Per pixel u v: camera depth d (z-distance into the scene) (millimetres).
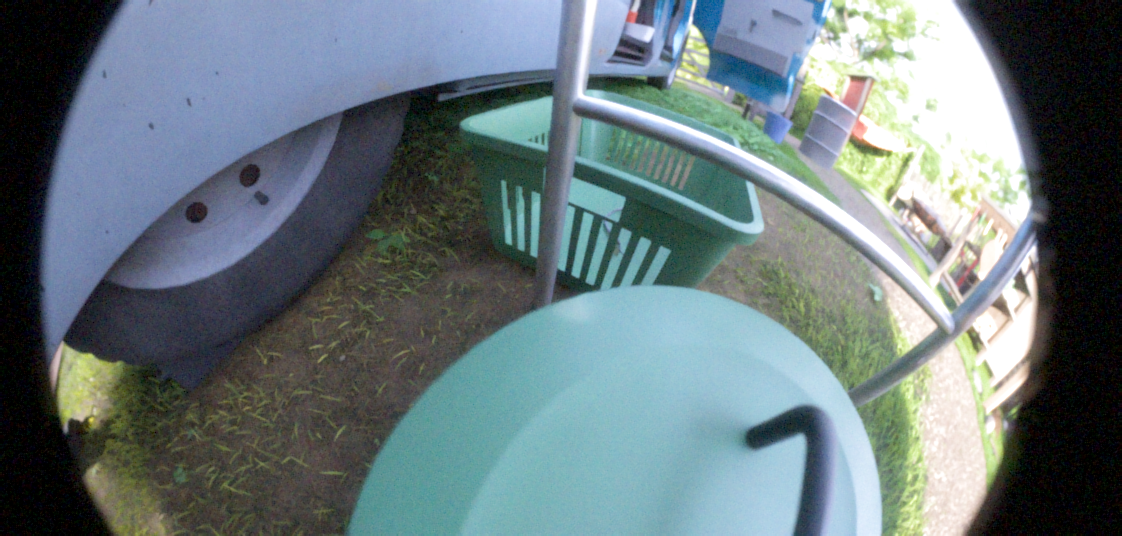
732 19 1220
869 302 441
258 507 136
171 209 123
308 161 260
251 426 195
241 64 80
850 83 1811
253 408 211
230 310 209
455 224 478
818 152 1813
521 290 388
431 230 452
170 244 138
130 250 82
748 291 429
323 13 105
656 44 1098
